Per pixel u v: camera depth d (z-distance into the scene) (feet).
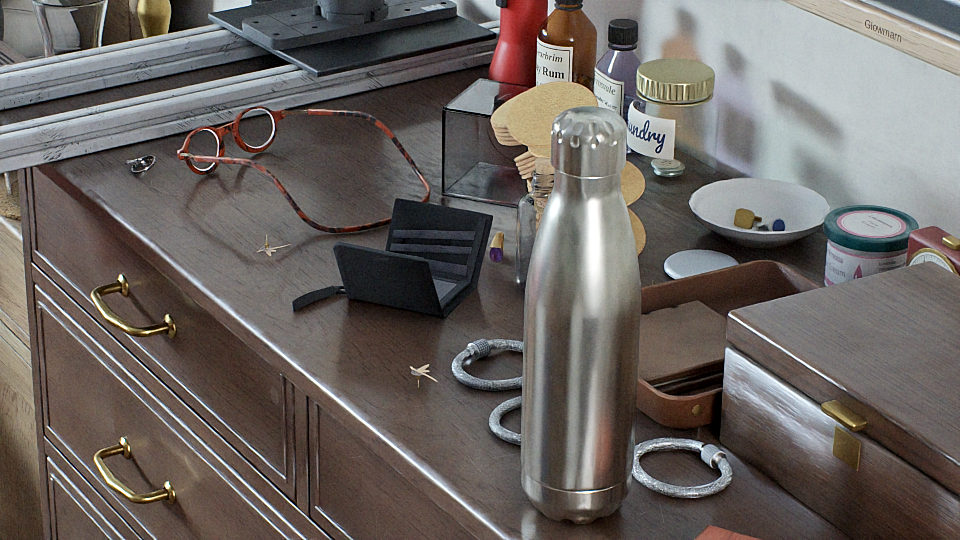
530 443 4.660
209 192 6.267
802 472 4.783
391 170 6.428
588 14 7.017
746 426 4.930
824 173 6.214
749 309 4.913
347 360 5.370
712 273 5.607
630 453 4.683
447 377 5.299
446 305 5.640
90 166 6.423
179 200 6.214
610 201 4.453
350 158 6.505
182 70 7.112
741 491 4.847
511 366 5.354
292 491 5.702
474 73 7.156
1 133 6.383
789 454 4.811
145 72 7.037
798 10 6.163
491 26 7.262
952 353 4.737
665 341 5.327
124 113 6.524
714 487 4.822
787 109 6.292
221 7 9.232
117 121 6.516
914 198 5.925
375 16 7.109
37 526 8.354
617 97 6.470
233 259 5.873
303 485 5.639
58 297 6.852
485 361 5.375
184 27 9.579
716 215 6.110
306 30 7.029
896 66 5.877
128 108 6.553
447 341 5.467
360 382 5.270
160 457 6.418
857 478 4.621
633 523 4.723
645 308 5.526
